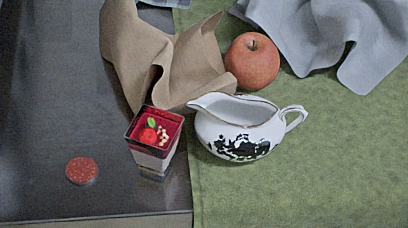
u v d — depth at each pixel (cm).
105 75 114.6
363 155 107.0
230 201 102.5
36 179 104.4
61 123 109.7
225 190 103.3
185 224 103.8
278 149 107.3
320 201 103.0
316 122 110.0
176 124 102.3
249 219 103.0
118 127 109.4
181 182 104.6
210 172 105.0
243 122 108.6
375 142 108.3
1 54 116.5
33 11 121.5
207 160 106.1
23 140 107.9
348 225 105.5
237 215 102.5
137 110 108.2
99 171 105.3
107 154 106.9
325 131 109.2
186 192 103.7
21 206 102.1
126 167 105.8
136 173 105.3
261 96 112.4
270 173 105.1
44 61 115.9
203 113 103.2
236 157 102.8
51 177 104.7
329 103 111.9
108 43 112.7
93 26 120.0
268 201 102.6
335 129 109.4
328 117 110.5
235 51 109.7
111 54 111.9
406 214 105.2
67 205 102.3
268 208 102.5
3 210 101.7
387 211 104.5
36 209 101.9
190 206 102.6
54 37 118.6
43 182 104.2
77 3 122.6
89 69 115.2
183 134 109.0
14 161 106.0
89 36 118.8
